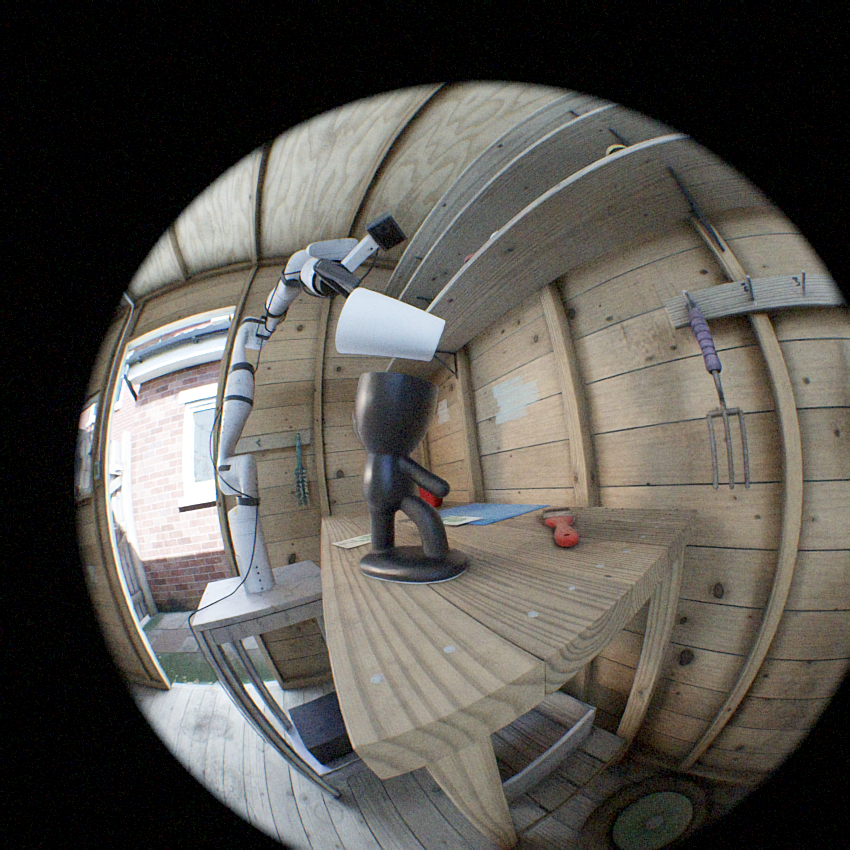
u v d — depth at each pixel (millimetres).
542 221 296
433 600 201
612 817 172
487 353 827
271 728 261
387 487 259
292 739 398
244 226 324
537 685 112
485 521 521
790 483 192
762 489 262
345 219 647
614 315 445
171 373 995
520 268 453
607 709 548
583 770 323
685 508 401
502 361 773
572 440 563
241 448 759
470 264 431
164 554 1024
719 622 323
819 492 152
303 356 946
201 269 363
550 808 225
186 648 658
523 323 670
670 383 388
